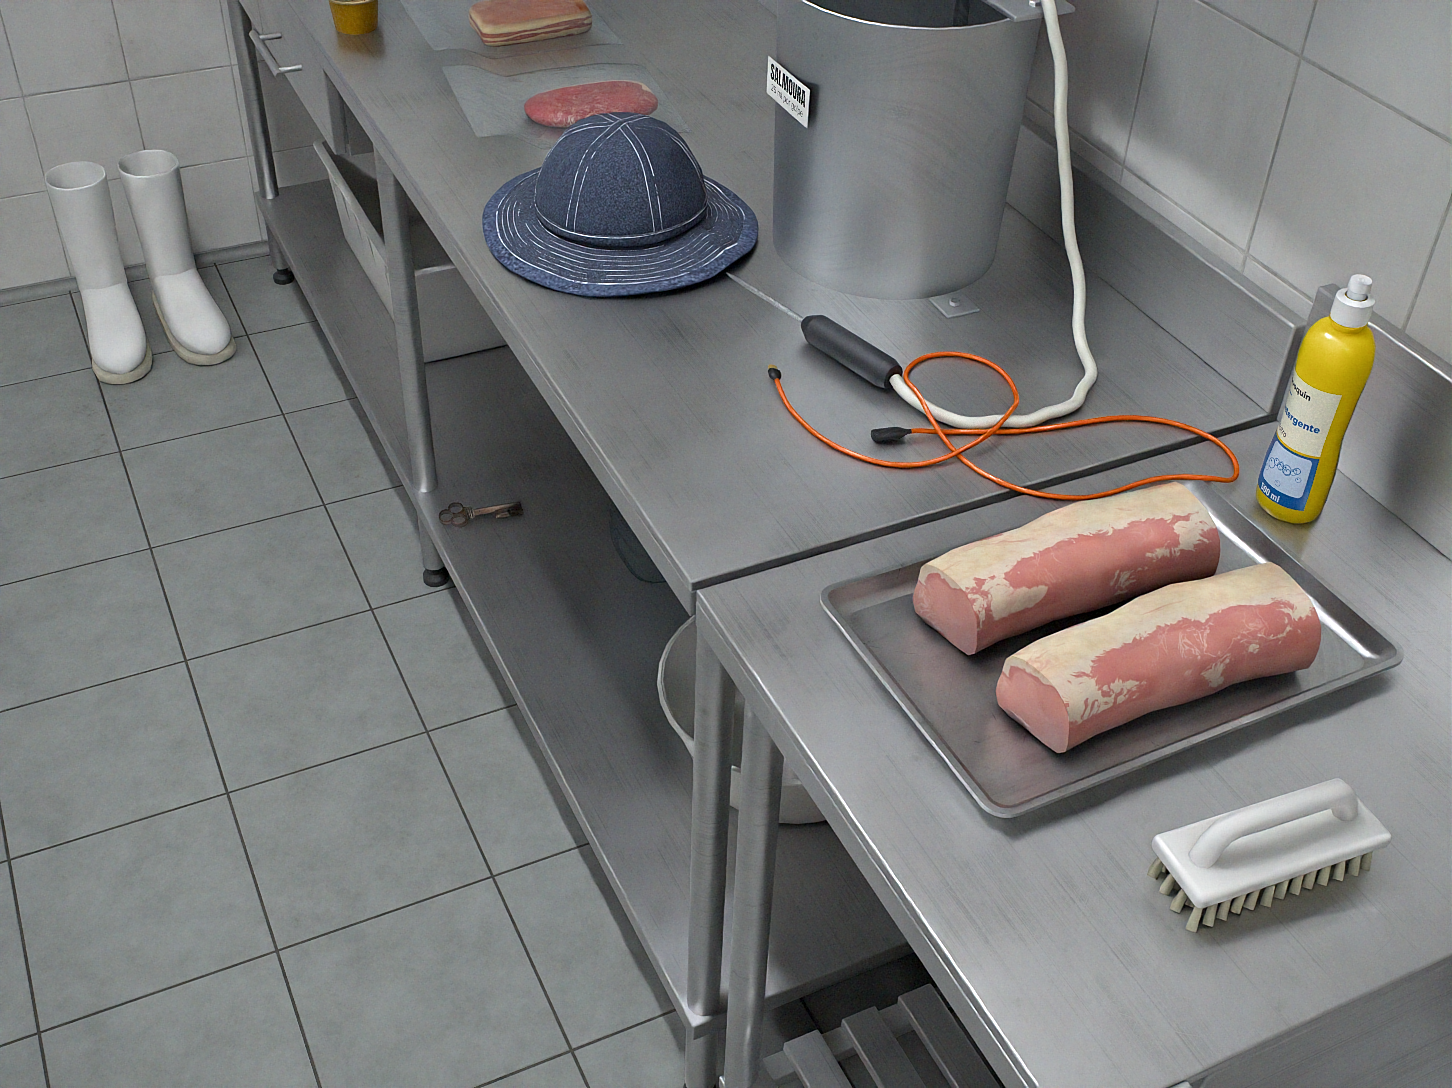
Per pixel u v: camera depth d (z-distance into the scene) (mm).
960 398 1562
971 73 1538
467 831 2276
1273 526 1424
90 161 3221
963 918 1086
